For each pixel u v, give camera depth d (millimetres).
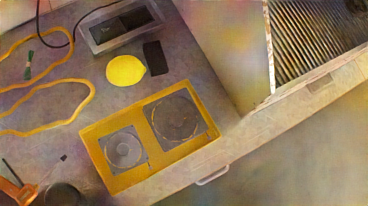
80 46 830
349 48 867
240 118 854
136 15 870
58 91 783
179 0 878
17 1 724
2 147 710
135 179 754
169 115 792
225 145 824
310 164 1730
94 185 733
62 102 777
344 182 1739
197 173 789
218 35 774
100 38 832
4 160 686
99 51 809
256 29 626
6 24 777
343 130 1842
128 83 779
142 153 750
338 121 1853
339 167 1762
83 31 842
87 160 748
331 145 1794
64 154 727
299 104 903
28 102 758
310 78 810
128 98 813
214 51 829
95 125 767
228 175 1626
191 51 886
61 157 721
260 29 614
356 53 882
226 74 825
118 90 814
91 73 814
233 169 1640
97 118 783
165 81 846
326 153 1771
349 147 1816
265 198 1624
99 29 837
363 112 1919
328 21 880
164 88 839
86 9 867
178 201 1540
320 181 1711
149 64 829
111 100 803
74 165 738
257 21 611
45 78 786
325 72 862
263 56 646
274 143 1726
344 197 1711
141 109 808
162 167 774
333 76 961
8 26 790
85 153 752
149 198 749
